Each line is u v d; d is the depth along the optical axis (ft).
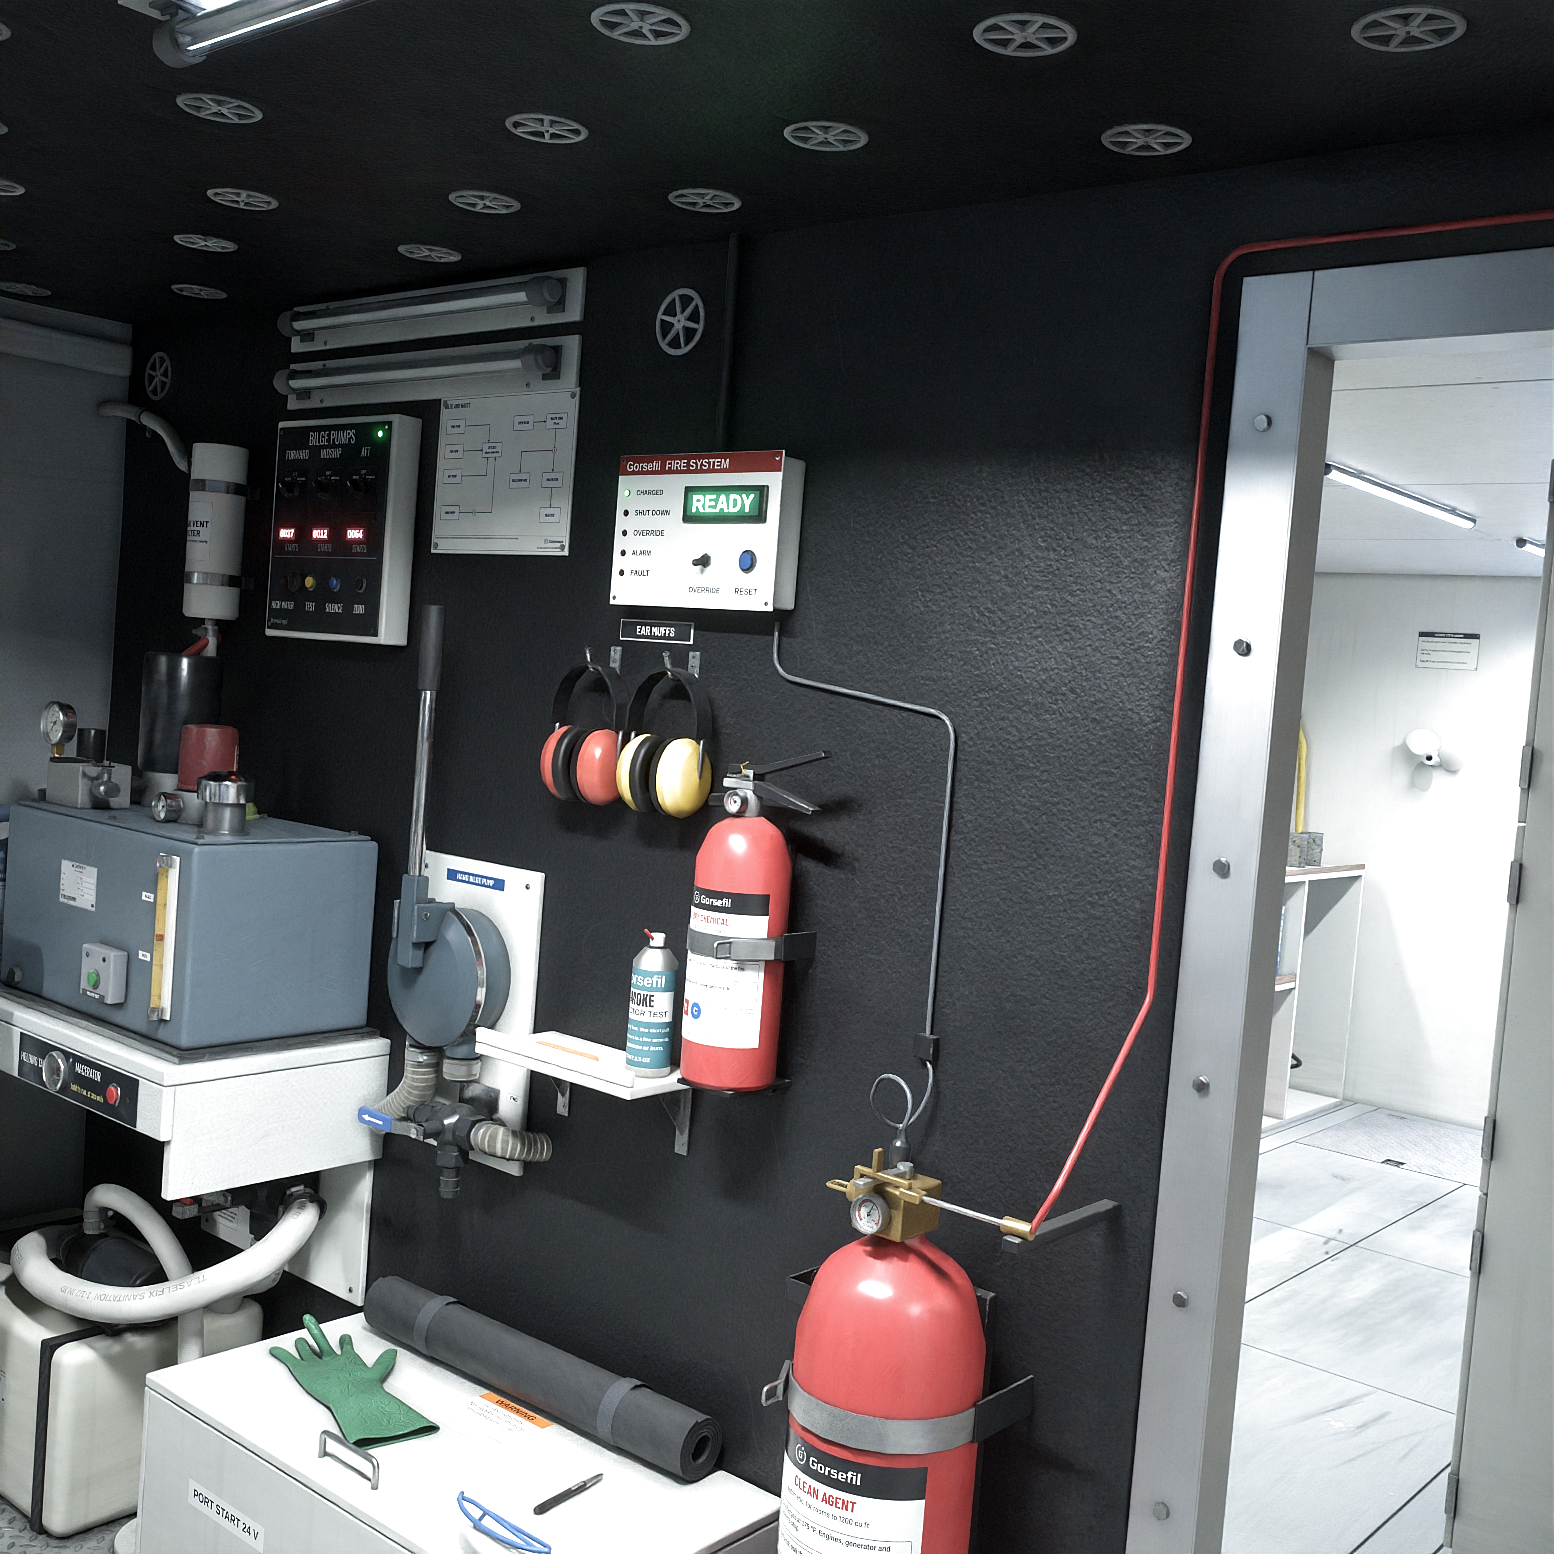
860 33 4.374
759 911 6.018
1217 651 5.278
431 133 5.520
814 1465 5.326
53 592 9.235
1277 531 5.156
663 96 4.981
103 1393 7.753
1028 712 5.659
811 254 6.286
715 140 5.358
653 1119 6.771
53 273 8.193
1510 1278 7.901
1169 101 4.689
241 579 8.538
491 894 7.349
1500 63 4.238
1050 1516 5.565
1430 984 18.360
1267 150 5.025
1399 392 8.640
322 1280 8.109
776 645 6.342
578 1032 7.049
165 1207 9.093
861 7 4.211
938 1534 5.302
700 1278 6.587
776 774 6.367
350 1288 7.956
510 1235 7.302
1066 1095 5.548
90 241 7.454
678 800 6.407
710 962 6.038
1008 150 5.235
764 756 6.403
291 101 5.289
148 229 7.153
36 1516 7.734
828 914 6.200
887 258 6.053
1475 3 3.929
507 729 7.345
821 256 6.254
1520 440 9.743
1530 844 7.867
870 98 4.864
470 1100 7.408
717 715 6.553
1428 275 4.872
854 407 6.145
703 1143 6.586
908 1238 5.382
